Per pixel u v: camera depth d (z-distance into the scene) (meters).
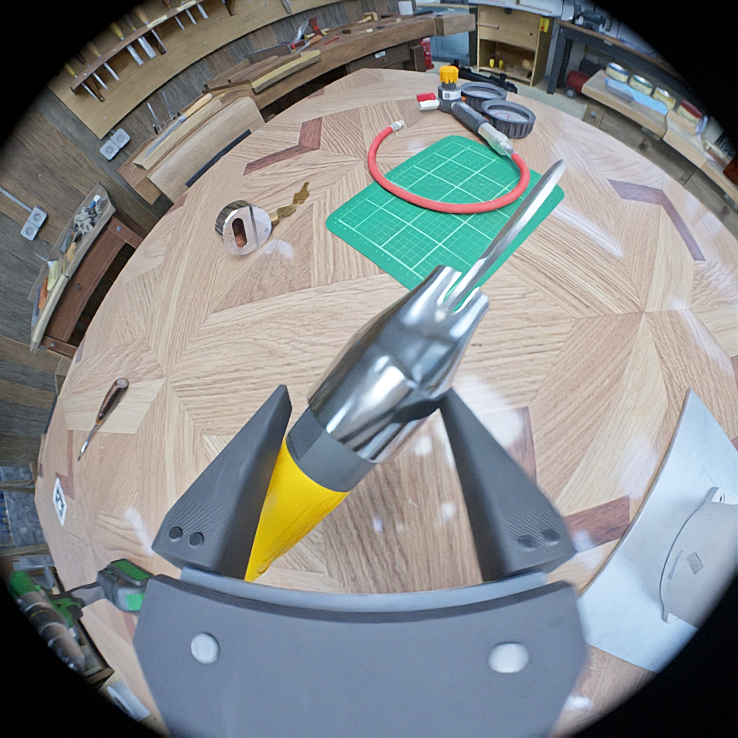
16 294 0.556
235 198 0.402
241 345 0.310
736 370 0.155
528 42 1.080
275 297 0.317
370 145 0.352
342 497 0.108
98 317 0.431
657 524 0.151
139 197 0.901
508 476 0.068
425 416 0.097
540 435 0.220
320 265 0.316
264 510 0.104
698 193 0.336
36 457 0.910
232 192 0.411
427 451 0.239
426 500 0.227
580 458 0.204
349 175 0.355
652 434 0.186
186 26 0.394
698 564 0.088
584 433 0.209
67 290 0.608
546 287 0.254
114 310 0.414
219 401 0.297
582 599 0.153
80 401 0.381
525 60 1.469
